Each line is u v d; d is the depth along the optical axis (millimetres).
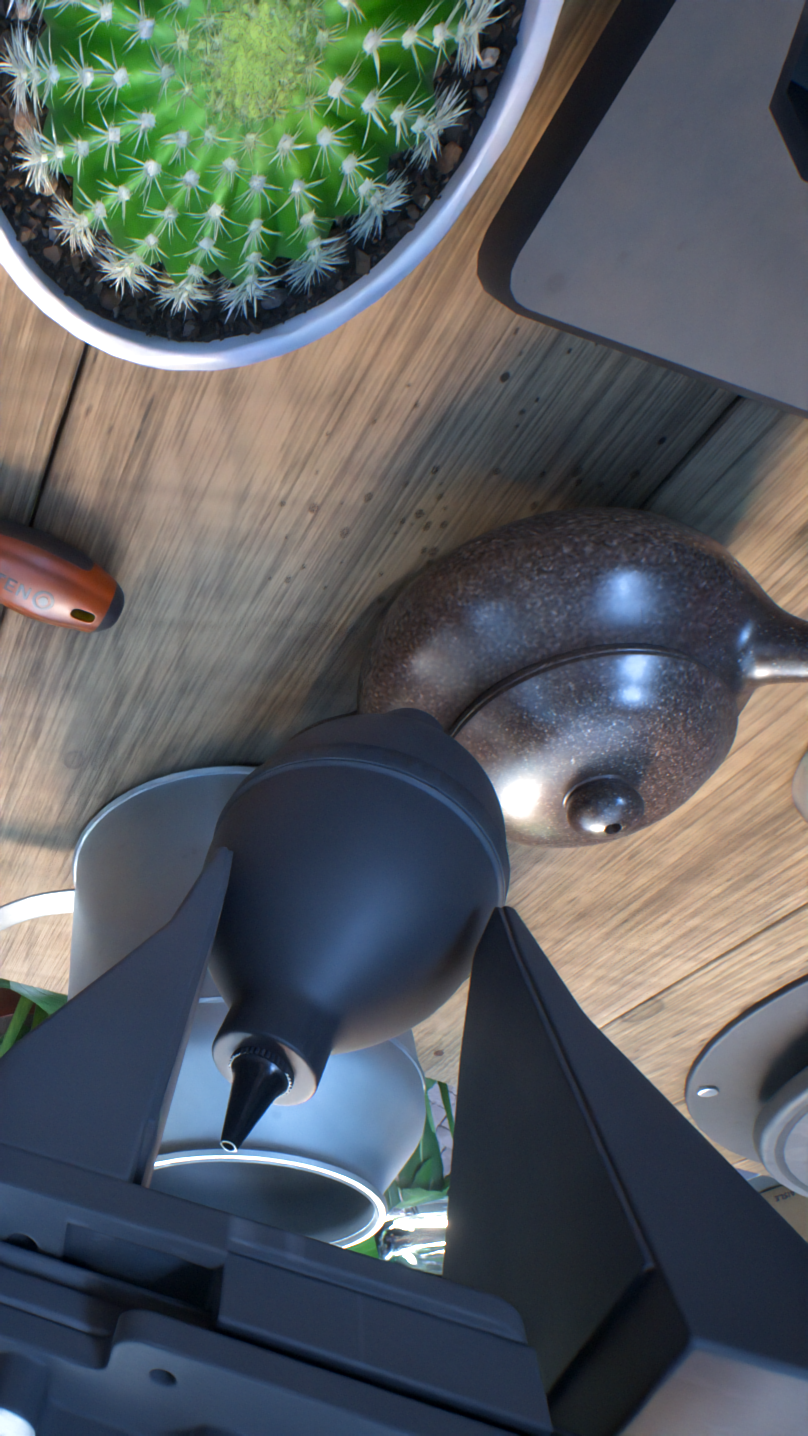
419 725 177
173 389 256
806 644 220
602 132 162
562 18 190
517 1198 118
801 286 175
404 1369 79
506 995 134
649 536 226
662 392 240
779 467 250
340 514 277
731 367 187
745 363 186
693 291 178
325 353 244
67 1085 104
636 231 172
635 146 163
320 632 309
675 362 188
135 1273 95
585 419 247
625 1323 92
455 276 227
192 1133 278
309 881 149
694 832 354
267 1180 367
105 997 118
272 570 294
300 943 146
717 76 155
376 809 153
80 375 257
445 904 148
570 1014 122
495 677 238
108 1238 93
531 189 175
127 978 122
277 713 337
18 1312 87
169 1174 371
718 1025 446
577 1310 99
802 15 149
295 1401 75
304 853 152
